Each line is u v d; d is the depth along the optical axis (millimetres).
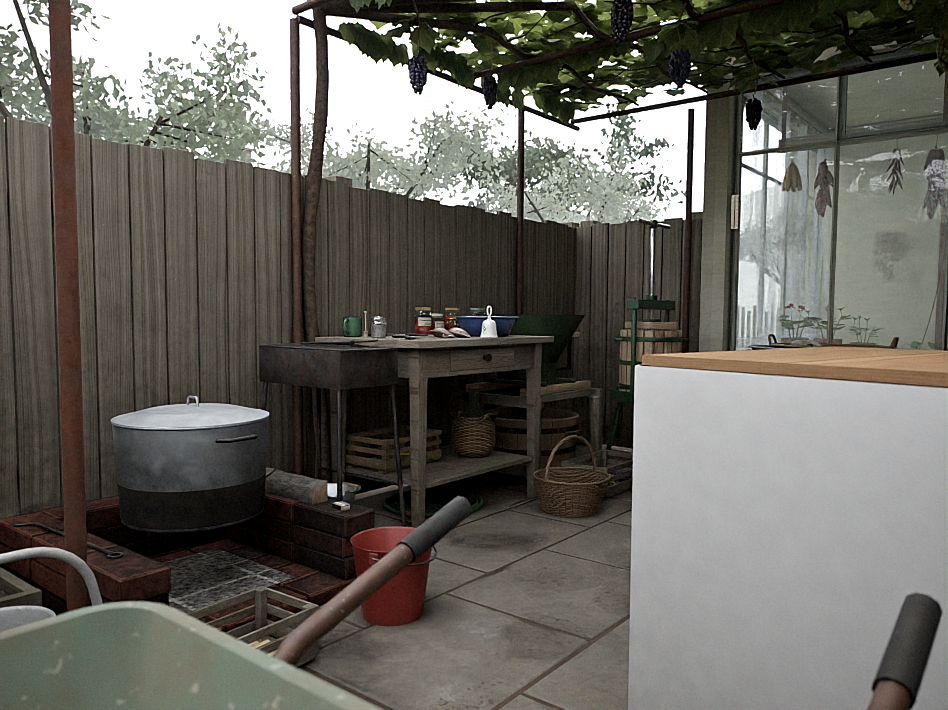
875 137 3765
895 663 611
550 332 3727
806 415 1169
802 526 1181
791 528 1196
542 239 4497
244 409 2232
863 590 1107
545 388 3655
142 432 1998
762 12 2902
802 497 1179
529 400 3403
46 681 619
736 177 4208
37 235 2285
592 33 3284
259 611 1894
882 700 581
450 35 3424
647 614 1444
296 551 2379
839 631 1139
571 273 4782
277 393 3019
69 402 1554
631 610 1476
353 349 2512
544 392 3650
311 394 3158
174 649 631
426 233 3678
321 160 3029
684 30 2935
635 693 1476
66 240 1533
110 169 2450
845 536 1126
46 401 2329
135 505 2038
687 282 4254
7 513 2257
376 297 3430
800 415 1177
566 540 2792
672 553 1390
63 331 1543
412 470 2808
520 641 1927
